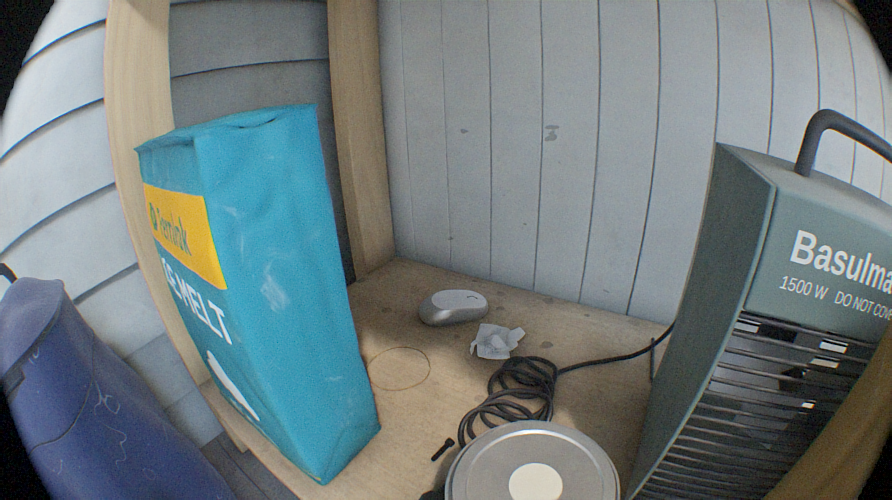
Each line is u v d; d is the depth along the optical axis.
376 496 0.278
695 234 0.422
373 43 0.546
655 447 0.215
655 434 0.235
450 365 0.447
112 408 0.174
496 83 0.493
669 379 0.260
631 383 0.391
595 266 0.528
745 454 0.235
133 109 0.251
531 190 0.536
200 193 0.162
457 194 0.611
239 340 0.199
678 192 0.416
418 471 0.306
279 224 0.204
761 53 0.271
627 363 0.424
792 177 0.131
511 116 0.504
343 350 0.277
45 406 0.089
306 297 0.232
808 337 0.177
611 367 0.421
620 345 0.458
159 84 0.271
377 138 0.620
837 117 0.109
